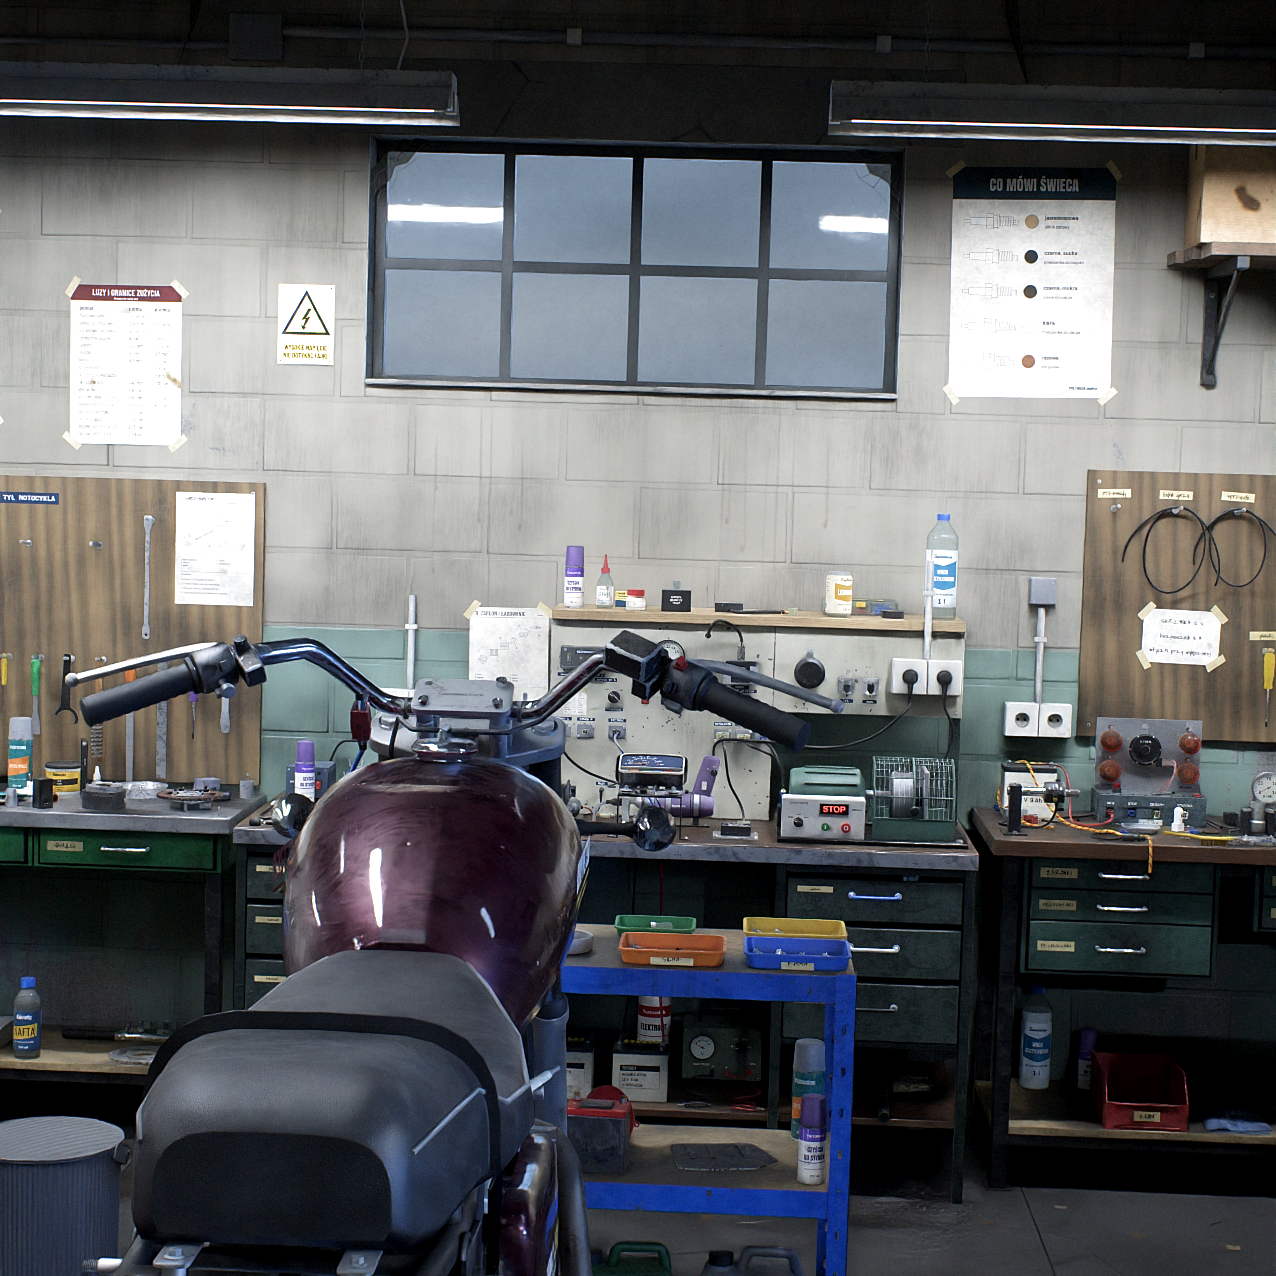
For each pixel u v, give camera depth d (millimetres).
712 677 2409
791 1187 4327
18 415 6277
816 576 6218
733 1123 6330
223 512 6254
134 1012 6385
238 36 6132
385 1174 1547
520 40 6121
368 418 6238
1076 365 6145
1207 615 6163
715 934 4620
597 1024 6333
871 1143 6183
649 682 2404
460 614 6265
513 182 6283
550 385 6189
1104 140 5331
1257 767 6207
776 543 6215
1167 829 5948
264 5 6170
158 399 6254
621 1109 4369
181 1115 1557
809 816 5681
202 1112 1556
